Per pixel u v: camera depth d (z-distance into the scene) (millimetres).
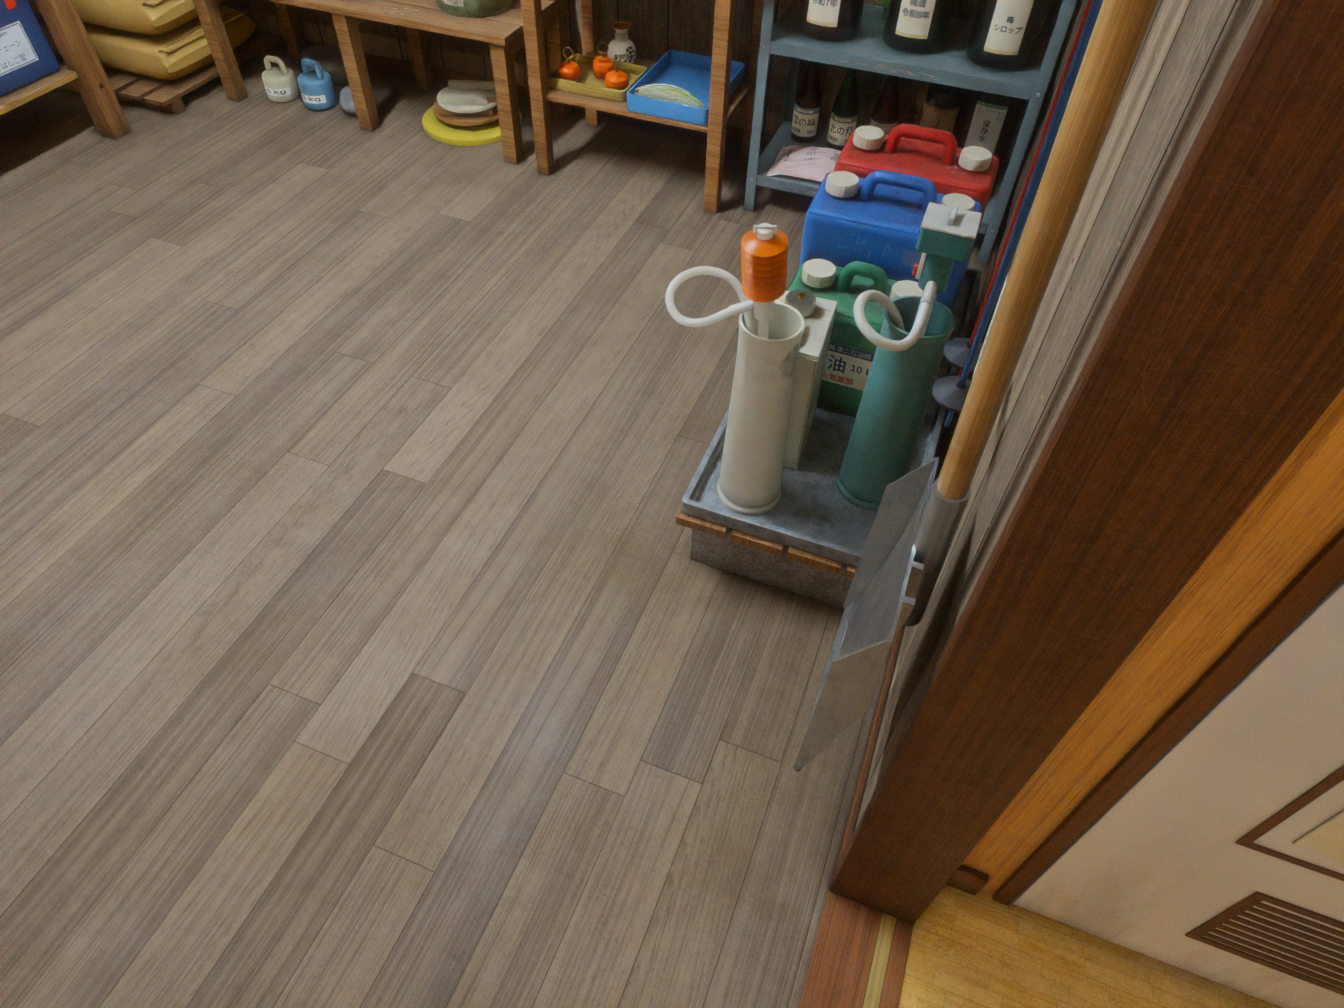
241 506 1938
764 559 1772
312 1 2822
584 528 1920
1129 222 679
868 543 1220
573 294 2499
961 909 1408
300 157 2988
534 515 1941
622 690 1656
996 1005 1317
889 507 1155
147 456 2033
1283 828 1007
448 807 1498
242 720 1596
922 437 1860
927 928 1387
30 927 1356
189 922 1367
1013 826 1243
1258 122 453
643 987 1321
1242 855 1075
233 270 2536
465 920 1378
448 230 2706
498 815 1491
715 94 2531
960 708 923
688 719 1619
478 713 1617
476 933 1366
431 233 2692
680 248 2671
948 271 1380
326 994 1305
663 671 1686
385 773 1536
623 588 1815
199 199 2791
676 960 1347
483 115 3084
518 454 2067
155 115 3168
